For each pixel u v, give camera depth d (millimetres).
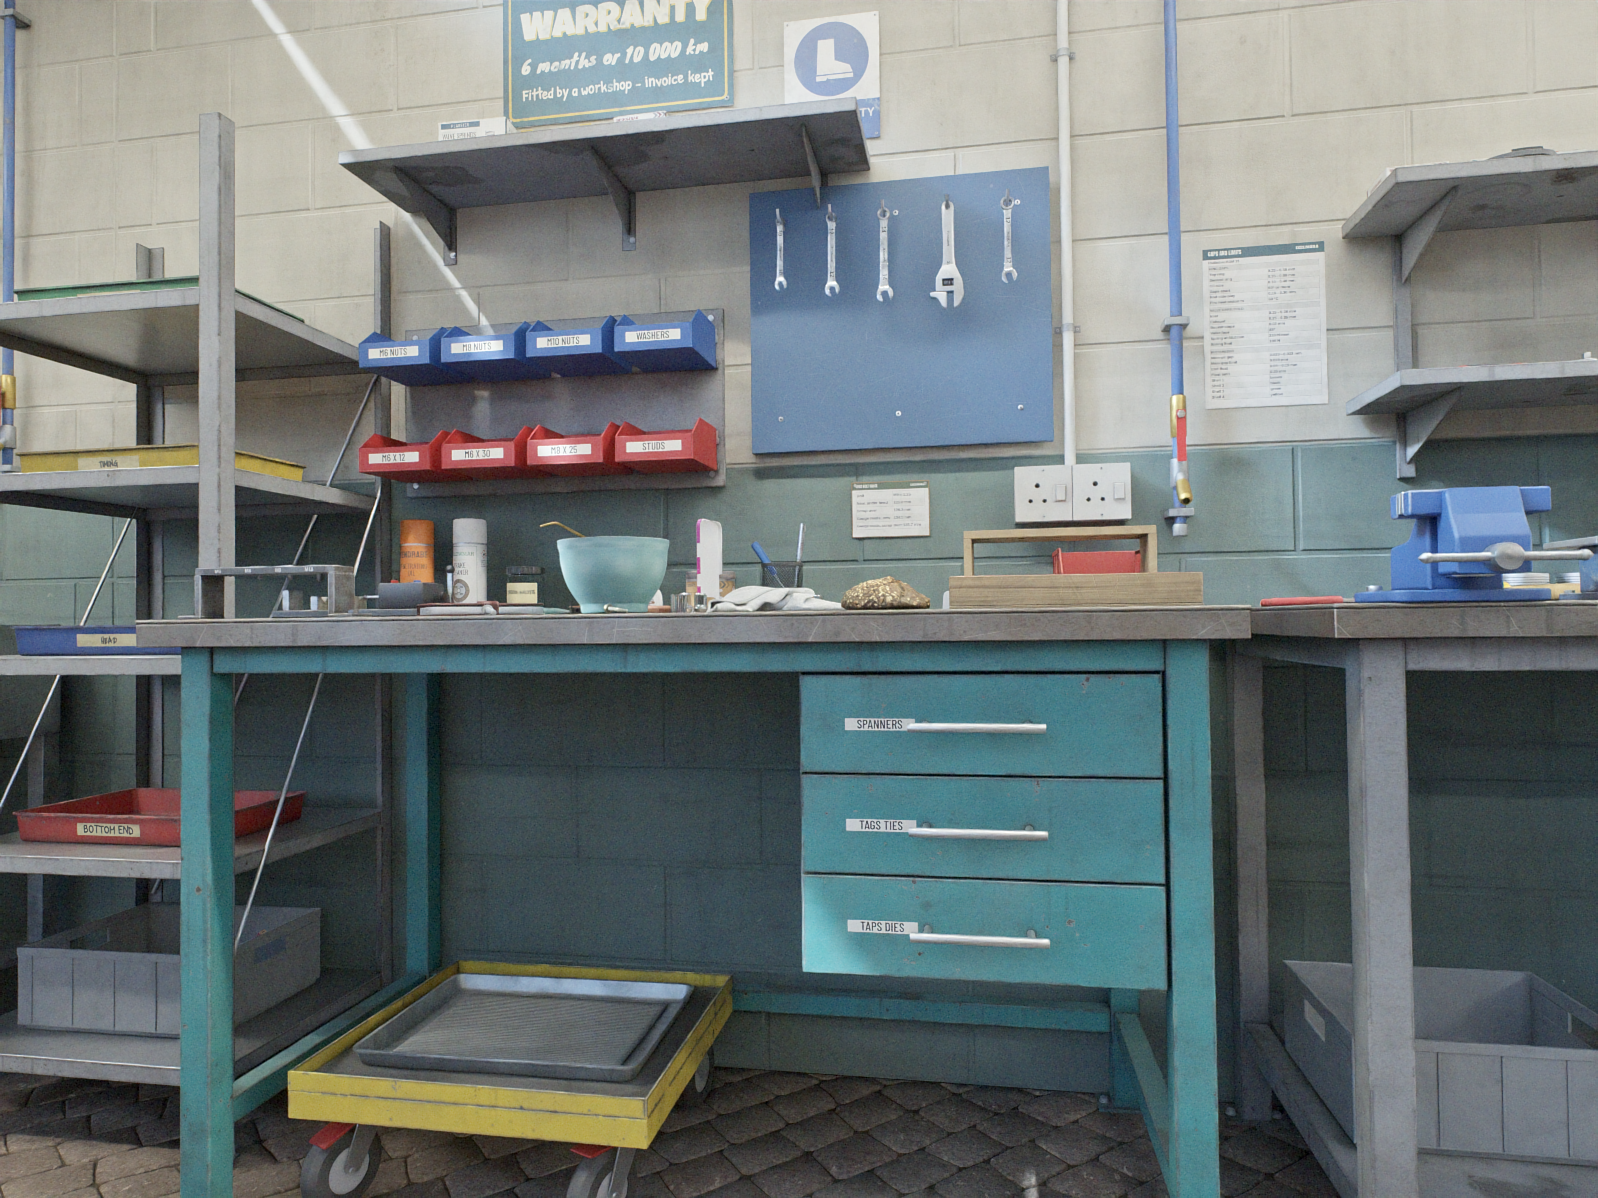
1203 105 1867
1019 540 1637
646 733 2039
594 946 2051
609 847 2049
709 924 2008
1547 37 1765
